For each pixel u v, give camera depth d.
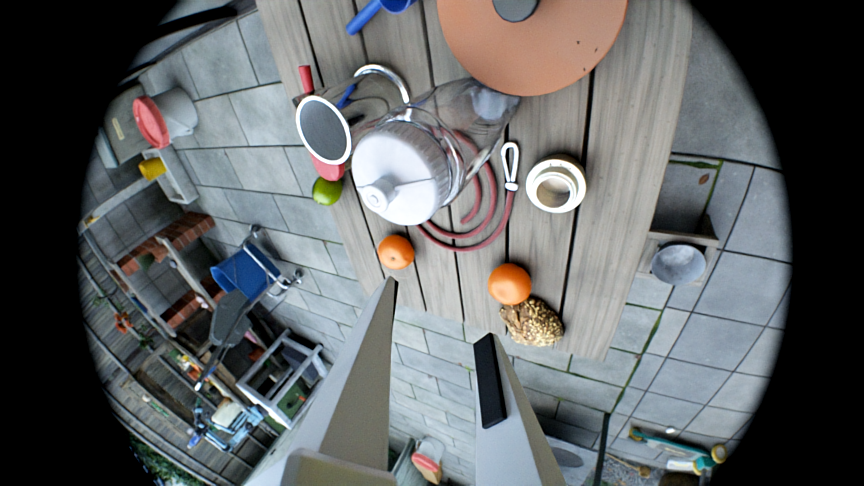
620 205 0.376
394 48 0.381
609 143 0.340
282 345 3.876
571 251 0.475
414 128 0.195
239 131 1.641
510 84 0.216
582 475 1.851
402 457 3.632
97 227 2.103
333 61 0.429
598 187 0.376
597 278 0.456
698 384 1.277
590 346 0.549
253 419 2.722
